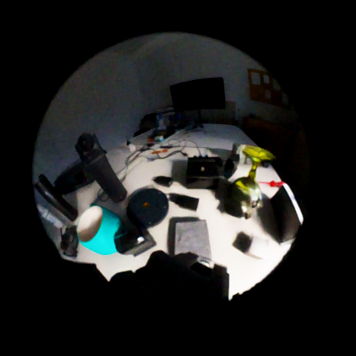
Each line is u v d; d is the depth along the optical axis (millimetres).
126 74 1367
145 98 2216
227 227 165
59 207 143
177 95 1504
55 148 669
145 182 365
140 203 252
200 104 1453
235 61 577
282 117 715
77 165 335
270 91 579
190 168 291
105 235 110
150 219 205
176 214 229
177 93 1468
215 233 163
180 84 1286
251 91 881
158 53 993
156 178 341
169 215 230
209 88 1123
